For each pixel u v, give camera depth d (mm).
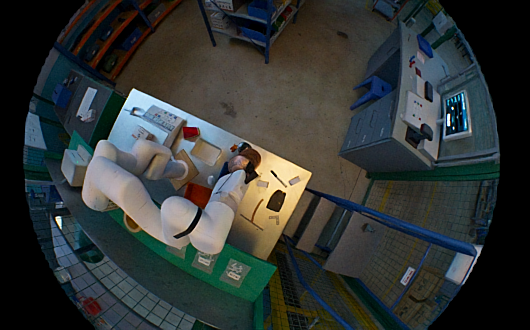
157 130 882
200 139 937
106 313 258
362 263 1001
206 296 478
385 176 1467
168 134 884
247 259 564
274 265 567
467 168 525
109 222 530
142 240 564
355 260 1005
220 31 1663
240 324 400
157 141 876
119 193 275
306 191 1547
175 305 364
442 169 779
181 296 418
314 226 1273
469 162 489
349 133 1692
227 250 567
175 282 469
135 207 311
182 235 285
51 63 628
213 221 315
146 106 1000
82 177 543
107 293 274
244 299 545
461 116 544
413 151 880
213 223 311
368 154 1357
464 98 503
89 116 839
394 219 538
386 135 989
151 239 566
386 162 1285
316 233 1268
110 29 1271
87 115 840
